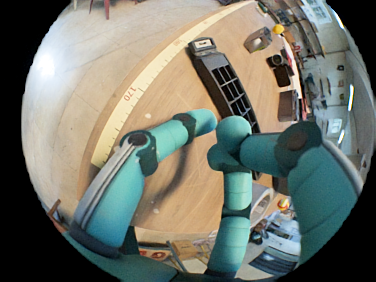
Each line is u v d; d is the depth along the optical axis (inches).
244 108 6.05
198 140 5.47
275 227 92.55
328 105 87.56
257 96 8.37
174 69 4.94
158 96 4.57
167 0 33.75
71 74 17.11
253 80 8.25
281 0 28.66
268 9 40.02
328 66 49.46
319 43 36.12
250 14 11.67
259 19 13.87
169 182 4.64
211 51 5.38
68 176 15.32
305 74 87.42
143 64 4.19
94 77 23.00
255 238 59.73
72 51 14.72
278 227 87.87
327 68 52.72
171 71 4.86
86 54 19.47
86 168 2.74
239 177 2.15
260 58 9.63
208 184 5.70
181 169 4.97
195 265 24.26
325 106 85.39
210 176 5.77
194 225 5.12
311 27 30.75
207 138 5.73
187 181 5.09
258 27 11.80
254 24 11.15
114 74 26.80
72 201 12.93
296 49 31.78
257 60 9.15
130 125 3.96
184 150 5.09
